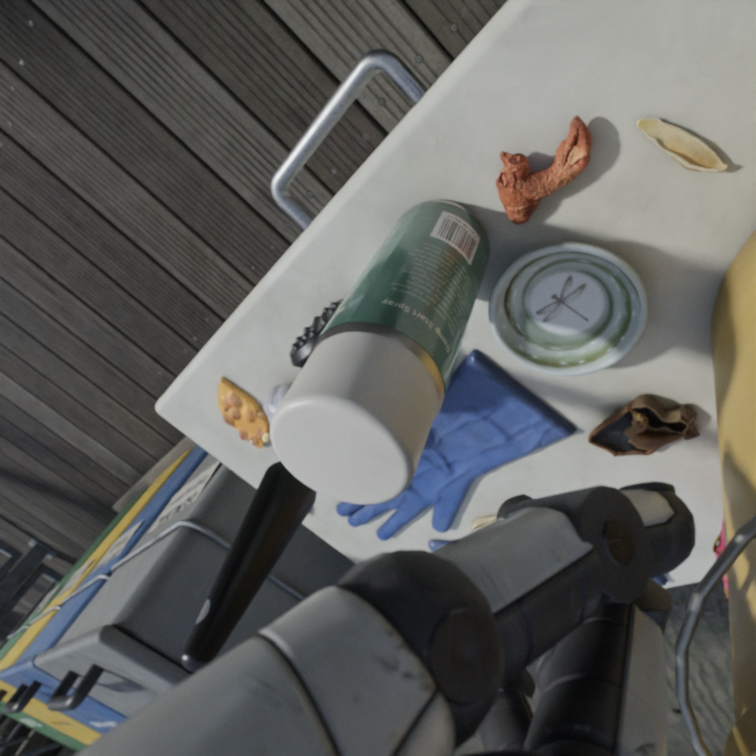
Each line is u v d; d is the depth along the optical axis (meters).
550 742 0.088
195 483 0.822
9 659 1.115
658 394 0.361
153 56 0.851
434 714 0.067
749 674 0.153
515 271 0.313
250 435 0.528
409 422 0.195
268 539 0.267
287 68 0.801
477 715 0.074
